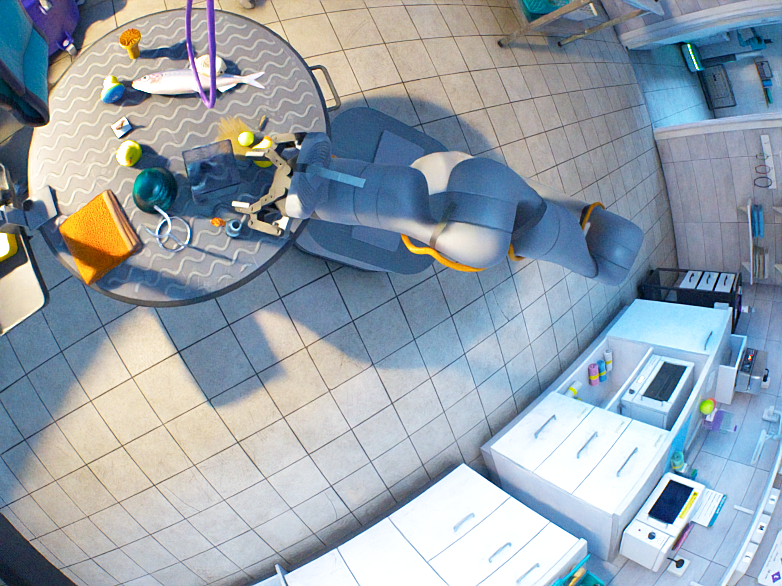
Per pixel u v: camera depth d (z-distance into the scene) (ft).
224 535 3.900
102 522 3.101
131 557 3.252
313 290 4.261
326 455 4.497
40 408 2.792
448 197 1.074
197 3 3.178
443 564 3.517
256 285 3.960
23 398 2.674
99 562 2.993
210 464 3.815
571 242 1.240
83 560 2.865
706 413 4.053
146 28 1.511
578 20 5.159
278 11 3.659
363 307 4.561
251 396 4.016
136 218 1.680
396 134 3.483
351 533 4.732
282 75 1.952
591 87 6.592
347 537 4.672
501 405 5.843
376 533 4.366
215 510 3.846
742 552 1.897
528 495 4.929
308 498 4.424
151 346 3.465
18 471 2.536
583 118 6.424
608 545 3.437
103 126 1.513
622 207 7.273
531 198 1.074
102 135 1.520
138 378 3.404
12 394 2.592
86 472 3.056
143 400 3.435
